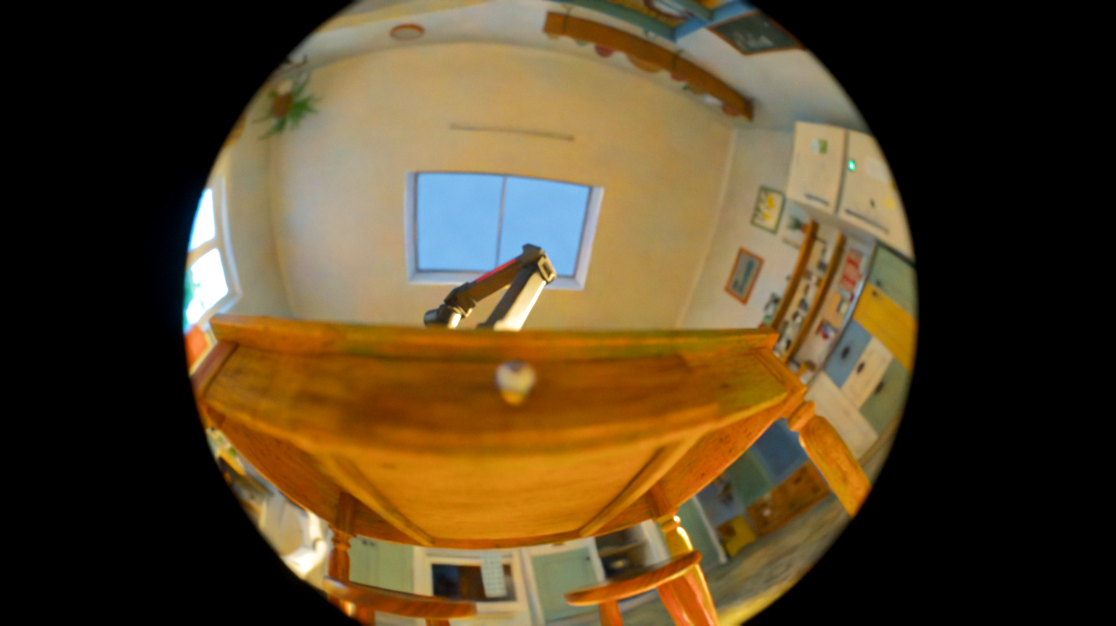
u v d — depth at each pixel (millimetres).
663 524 604
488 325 469
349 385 220
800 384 342
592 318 3325
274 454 268
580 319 3297
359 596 131
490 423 226
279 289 2002
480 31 1211
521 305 530
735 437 479
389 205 2138
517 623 821
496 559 1247
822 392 1116
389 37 1005
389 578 907
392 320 2784
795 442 1288
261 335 217
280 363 223
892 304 578
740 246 2514
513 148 2132
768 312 2000
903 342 471
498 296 2913
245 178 1037
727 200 2632
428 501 324
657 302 3406
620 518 647
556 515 452
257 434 234
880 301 681
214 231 834
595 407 263
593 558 1398
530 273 574
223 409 120
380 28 821
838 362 1013
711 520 2004
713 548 1342
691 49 1024
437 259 2885
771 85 947
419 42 1236
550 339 320
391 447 194
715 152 2404
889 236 516
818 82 525
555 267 3245
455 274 2939
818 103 731
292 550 630
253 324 210
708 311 3081
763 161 1958
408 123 1769
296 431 164
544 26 1001
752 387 342
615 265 2991
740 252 2507
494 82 1739
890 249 581
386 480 272
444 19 945
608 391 286
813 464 1042
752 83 1081
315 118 1374
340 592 120
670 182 2555
